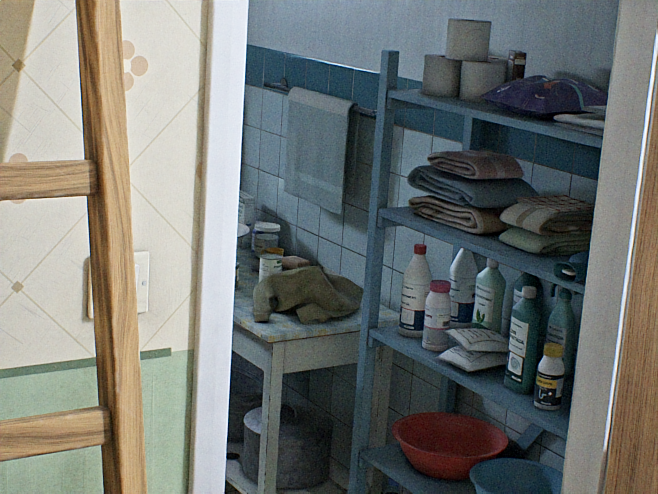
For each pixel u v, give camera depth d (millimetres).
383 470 3381
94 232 1367
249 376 4490
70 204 1488
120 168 1341
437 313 3207
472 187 3081
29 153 1446
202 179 1572
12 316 1483
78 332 1534
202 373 1628
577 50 3110
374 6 3864
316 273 3852
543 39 3214
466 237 3037
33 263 1481
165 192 1552
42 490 1560
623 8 2074
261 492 3703
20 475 1538
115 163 1338
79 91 1461
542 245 2882
